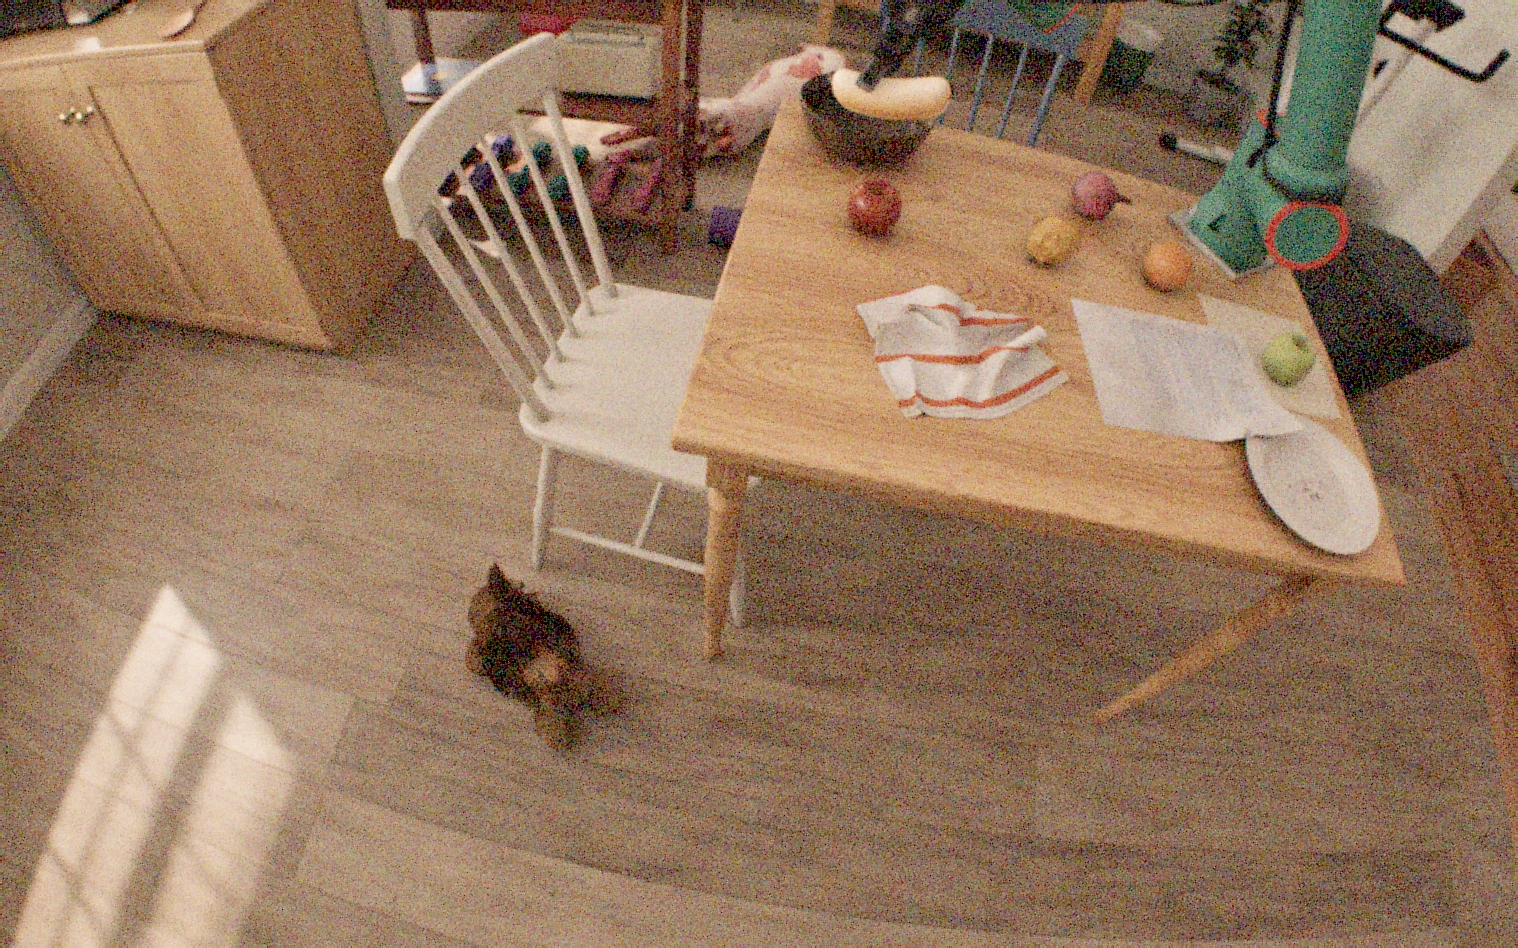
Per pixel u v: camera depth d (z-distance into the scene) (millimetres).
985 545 1575
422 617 1359
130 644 1231
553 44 950
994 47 3159
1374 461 1862
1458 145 1662
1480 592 1621
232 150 1163
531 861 1131
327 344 1619
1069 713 1367
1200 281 991
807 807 1233
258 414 1589
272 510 1450
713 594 1104
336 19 1295
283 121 1245
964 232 980
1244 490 768
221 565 1361
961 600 1494
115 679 1184
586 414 1115
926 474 737
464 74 1761
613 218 1933
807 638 1418
